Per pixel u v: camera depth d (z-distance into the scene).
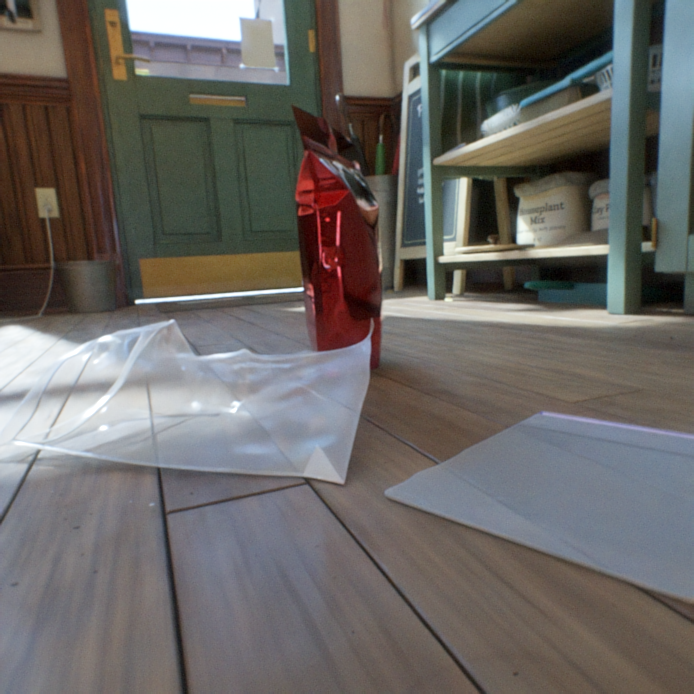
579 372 0.571
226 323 1.341
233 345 0.944
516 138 1.293
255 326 1.229
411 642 0.186
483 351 0.729
